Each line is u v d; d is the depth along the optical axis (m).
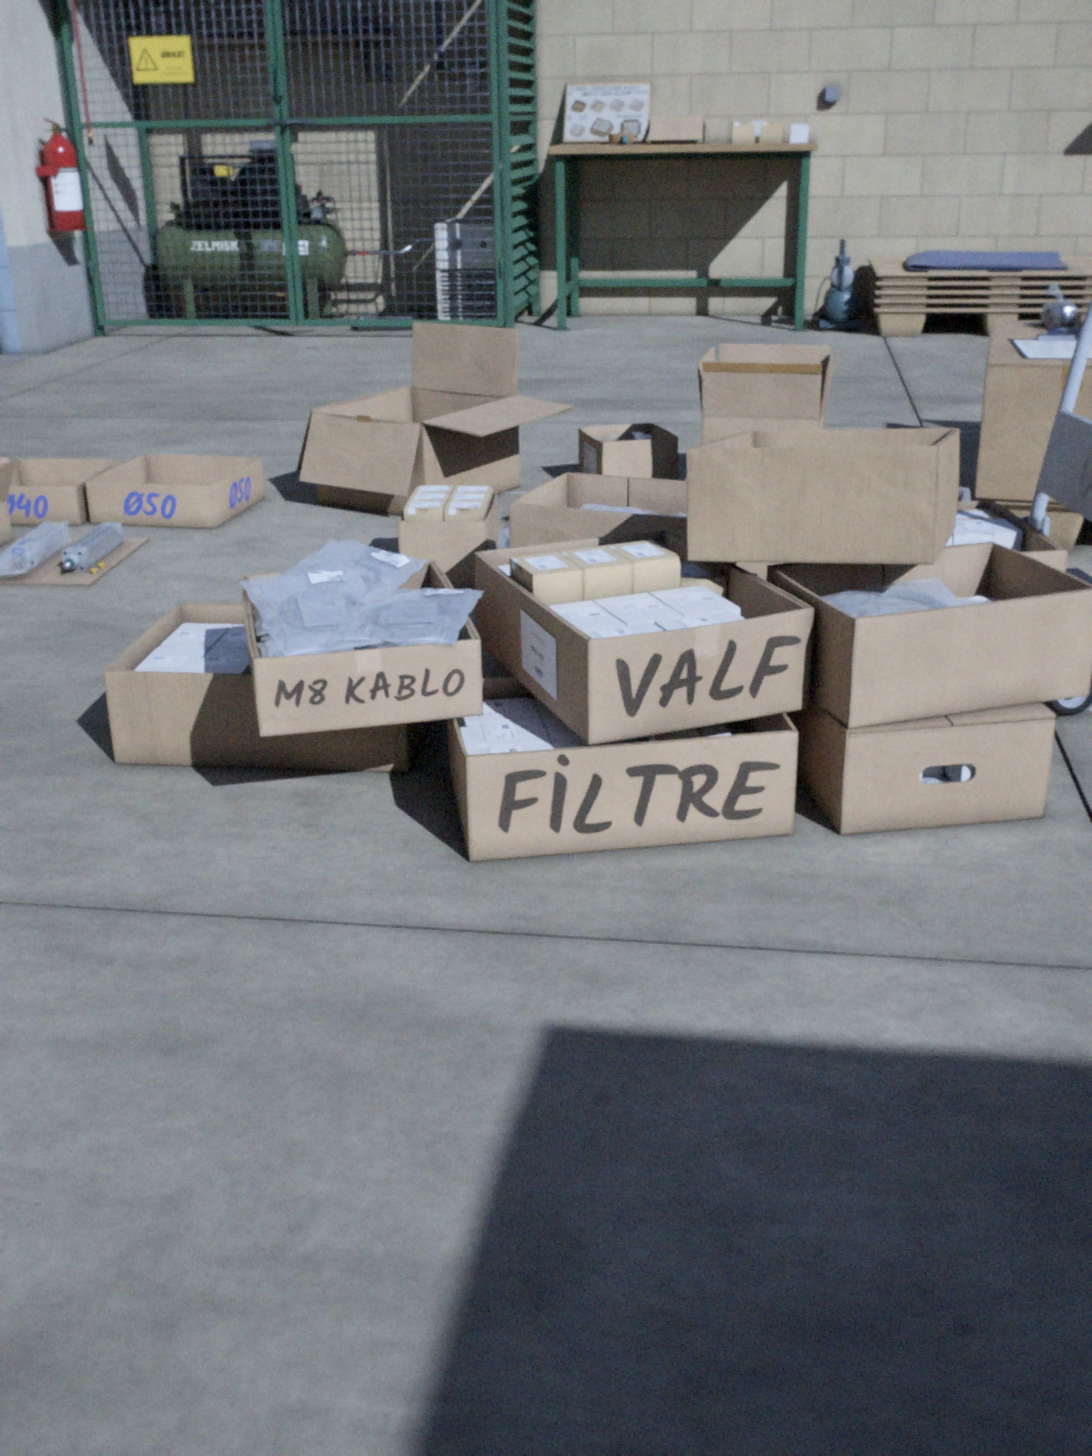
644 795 2.226
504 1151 1.606
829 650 2.244
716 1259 1.449
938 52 7.479
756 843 2.270
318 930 2.049
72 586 3.588
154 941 2.029
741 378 4.013
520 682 2.436
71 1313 1.398
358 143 8.052
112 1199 1.545
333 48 7.889
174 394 6.077
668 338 7.331
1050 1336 1.352
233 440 5.186
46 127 7.150
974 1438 1.250
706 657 2.199
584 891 2.139
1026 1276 1.421
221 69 8.012
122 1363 1.341
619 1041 1.792
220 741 2.548
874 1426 1.263
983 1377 1.309
